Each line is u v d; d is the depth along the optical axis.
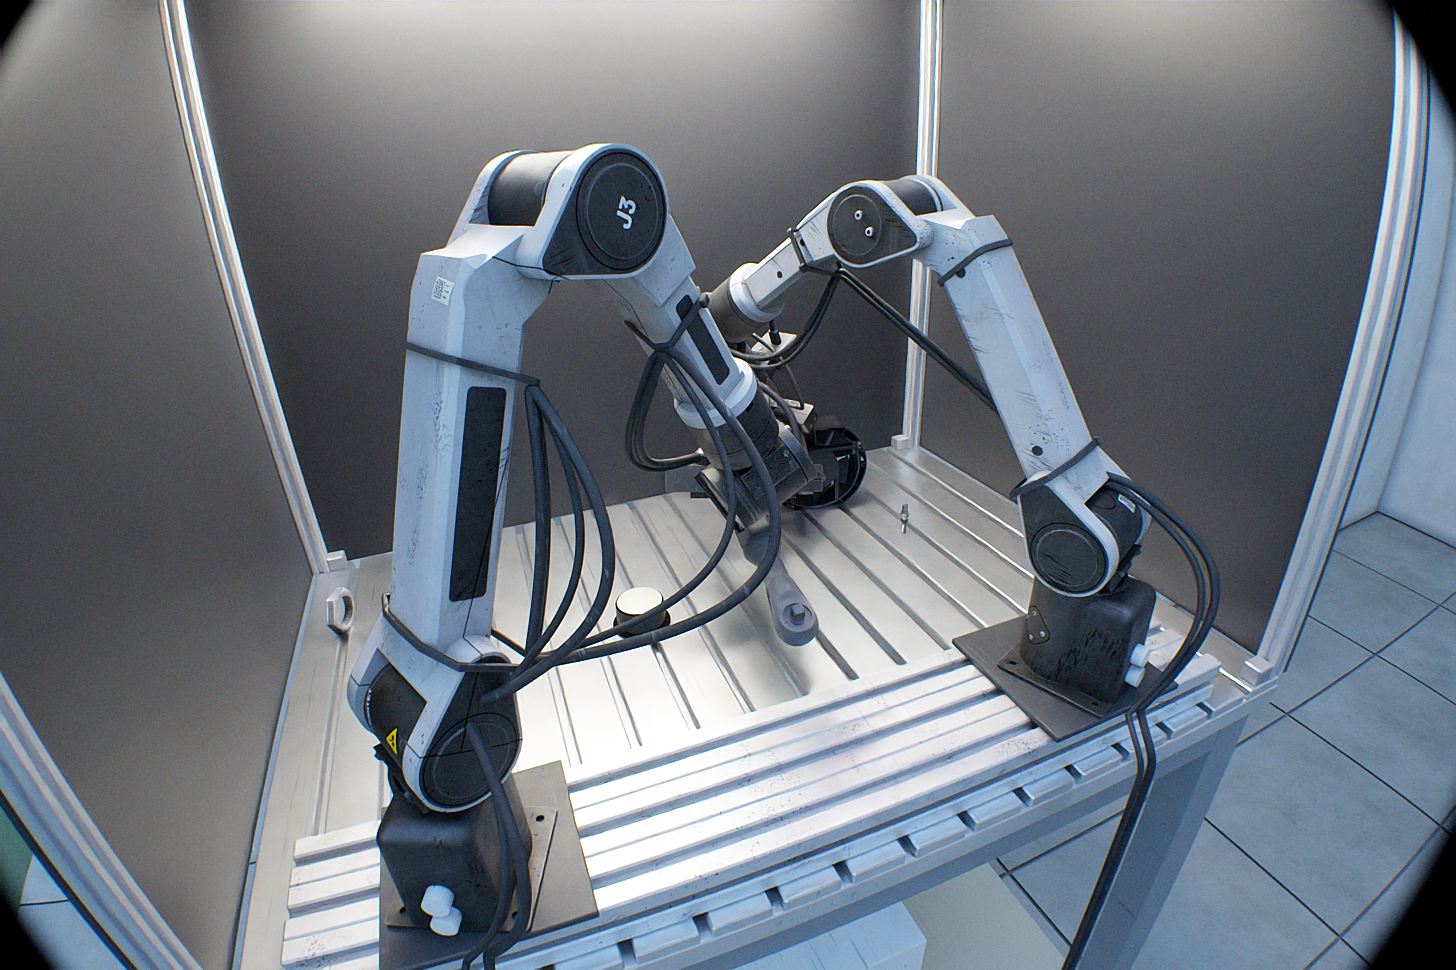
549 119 0.761
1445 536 2.149
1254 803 1.375
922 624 0.710
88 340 0.409
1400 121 0.399
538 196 0.334
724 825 0.462
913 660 0.655
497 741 0.366
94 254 0.430
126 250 0.481
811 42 0.821
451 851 0.361
